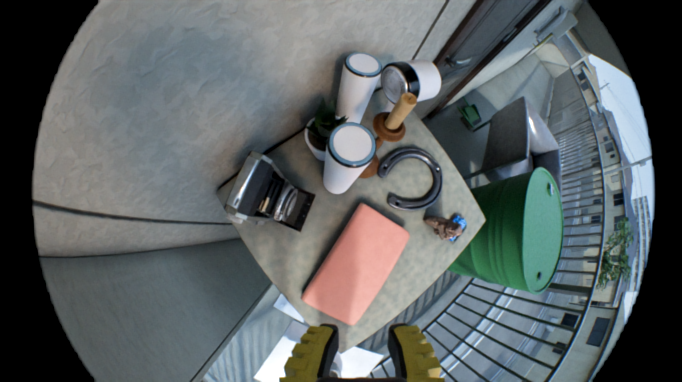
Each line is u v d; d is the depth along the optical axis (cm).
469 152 152.3
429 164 34.6
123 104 6.4
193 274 35.5
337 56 21.0
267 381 39.6
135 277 17.3
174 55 7.5
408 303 30.4
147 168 13.5
